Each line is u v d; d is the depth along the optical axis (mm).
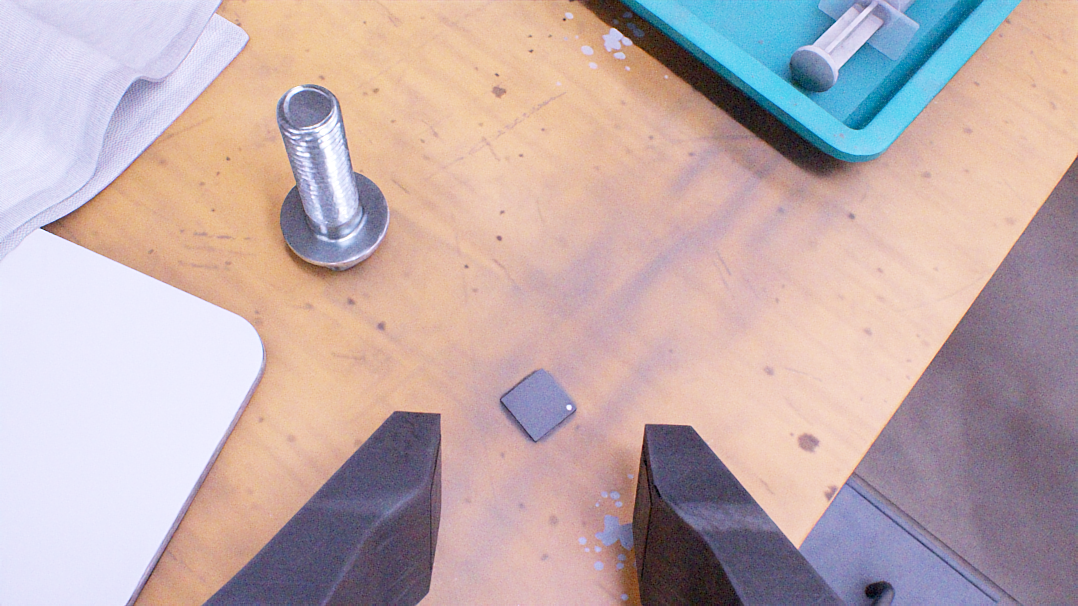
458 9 241
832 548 719
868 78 237
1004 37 250
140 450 183
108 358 189
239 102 225
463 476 191
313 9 238
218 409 188
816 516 193
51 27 202
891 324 212
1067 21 254
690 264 215
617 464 194
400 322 204
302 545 140
